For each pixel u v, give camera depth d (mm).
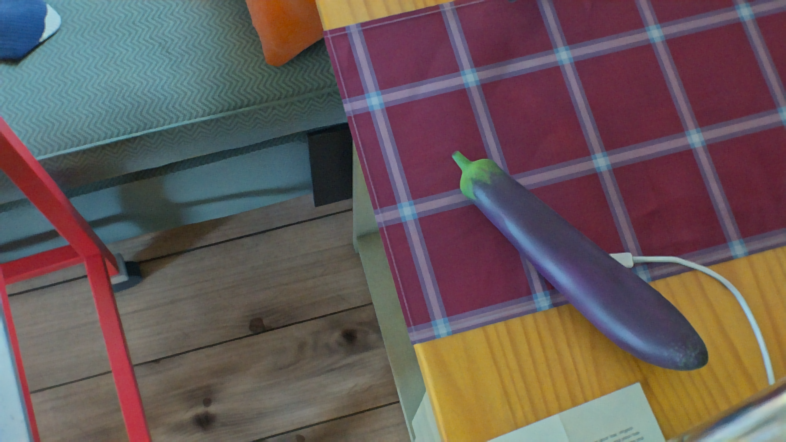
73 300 1570
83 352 1547
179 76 1212
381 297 1497
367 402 1540
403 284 770
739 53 835
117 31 1225
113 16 1229
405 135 805
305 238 1611
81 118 1197
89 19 1228
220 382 1541
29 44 1210
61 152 1198
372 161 798
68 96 1201
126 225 1476
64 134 1195
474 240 782
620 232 787
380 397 1542
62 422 1516
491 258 778
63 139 1195
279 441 1519
